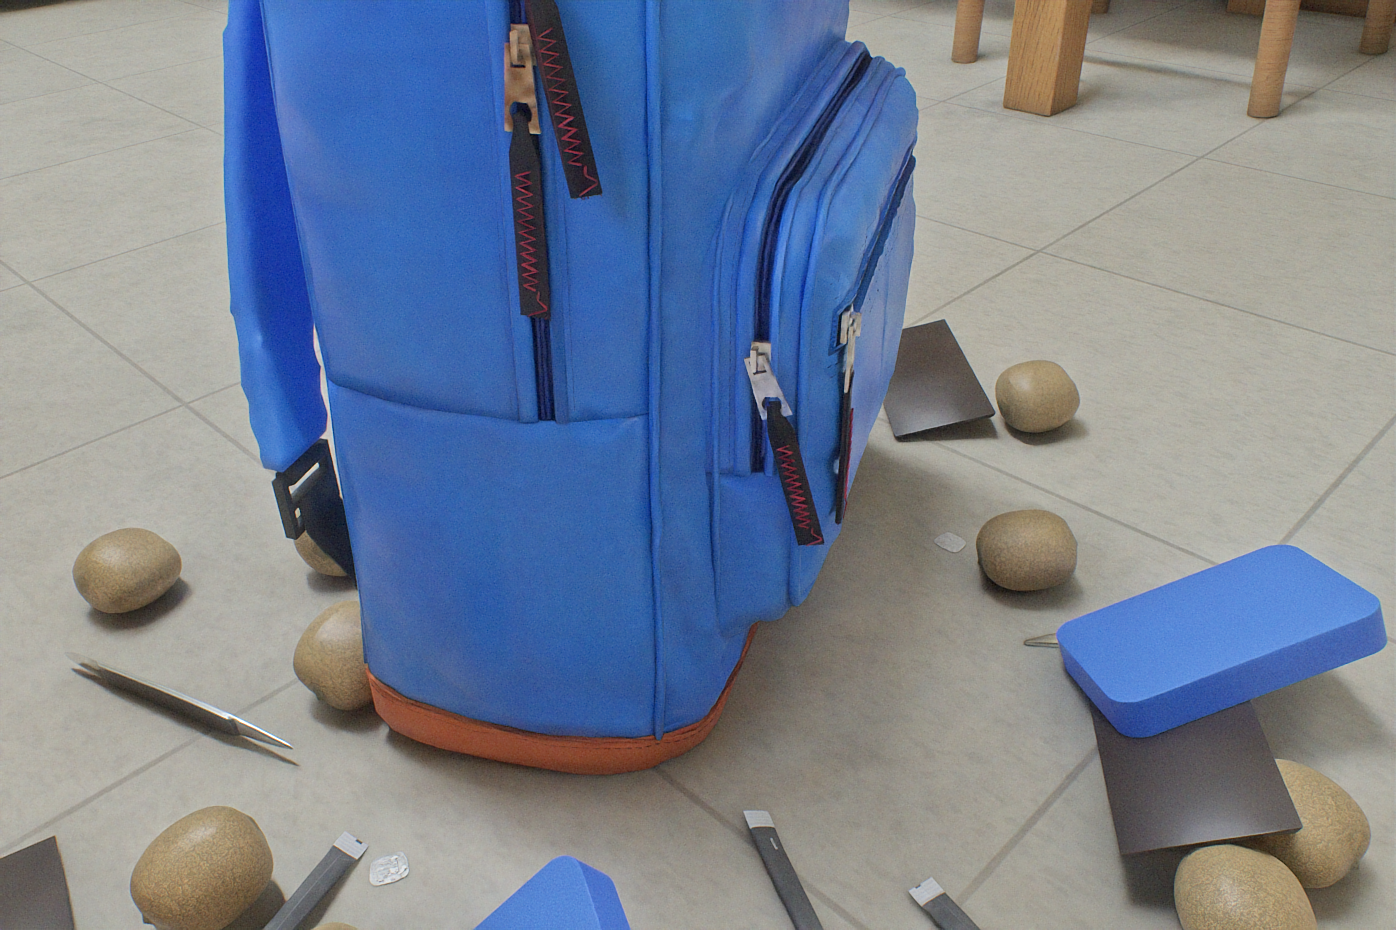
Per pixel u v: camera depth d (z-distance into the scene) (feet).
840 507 1.492
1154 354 2.635
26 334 2.933
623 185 1.191
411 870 1.533
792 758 1.672
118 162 4.060
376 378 1.365
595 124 1.162
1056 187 3.533
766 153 1.384
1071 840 1.536
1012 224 3.302
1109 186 3.524
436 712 1.632
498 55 1.128
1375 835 1.525
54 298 3.112
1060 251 3.133
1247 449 2.298
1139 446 2.321
